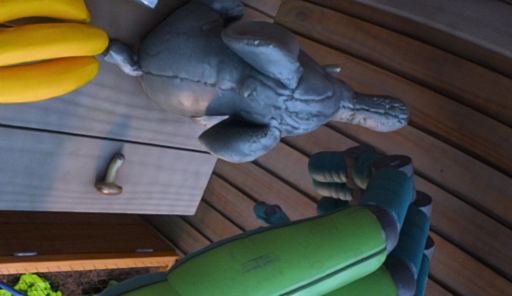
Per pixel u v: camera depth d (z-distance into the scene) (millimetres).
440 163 1063
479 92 991
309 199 1314
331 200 233
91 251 1400
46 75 513
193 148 808
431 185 1075
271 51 518
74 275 1457
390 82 1143
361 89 1205
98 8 600
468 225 1017
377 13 1162
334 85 583
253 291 136
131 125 719
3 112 604
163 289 138
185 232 1653
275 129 579
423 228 174
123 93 684
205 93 601
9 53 479
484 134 986
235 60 577
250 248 140
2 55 478
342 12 1236
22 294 1141
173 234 1700
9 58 484
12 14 480
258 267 137
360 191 208
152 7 582
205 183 866
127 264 1446
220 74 580
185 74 597
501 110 959
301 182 1340
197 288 136
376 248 141
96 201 755
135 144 741
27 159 656
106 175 725
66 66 533
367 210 145
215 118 714
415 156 1107
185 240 1657
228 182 1528
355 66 1209
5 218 1402
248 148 590
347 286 144
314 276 138
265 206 581
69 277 1452
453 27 992
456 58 1020
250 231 147
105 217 1625
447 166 1051
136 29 643
